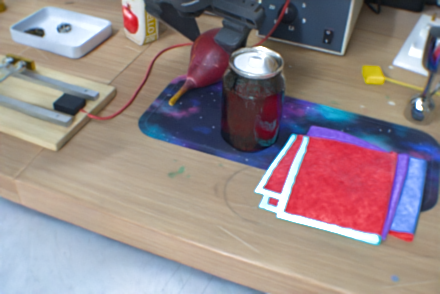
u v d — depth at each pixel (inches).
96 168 19.98
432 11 33.31
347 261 16.84
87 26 29.06
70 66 25.90
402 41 29.54
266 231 17.78
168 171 20.00
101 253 18.99
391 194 18.47
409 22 31.69
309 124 22.61
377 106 24.07
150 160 20.47
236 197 19.03
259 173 20.10
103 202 18.57
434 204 18.95
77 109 21.84
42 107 22.25
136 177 19.67
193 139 21.50
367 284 16.12
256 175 20.01
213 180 19.70
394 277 16.34
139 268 18.54
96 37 27.09
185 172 20.00
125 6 26.76
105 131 21.82
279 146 21.34
